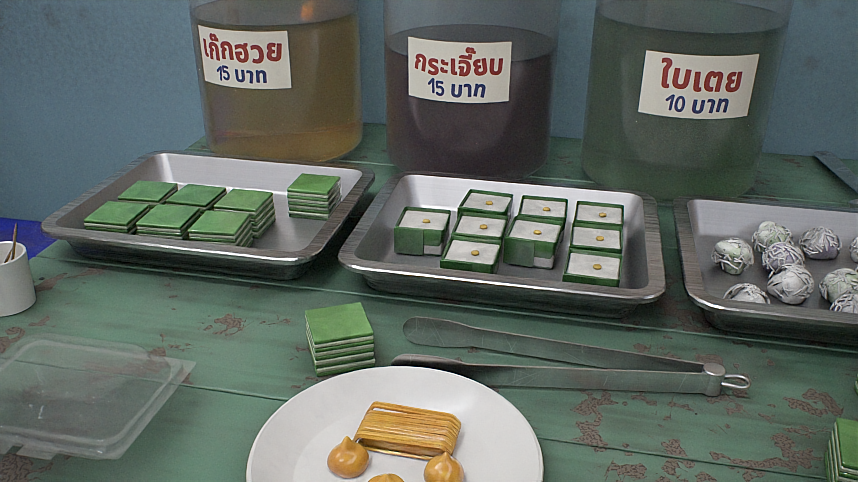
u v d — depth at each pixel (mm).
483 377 526
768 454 474
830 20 878
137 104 1119
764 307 559
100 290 646
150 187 750
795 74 912
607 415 507
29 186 1229
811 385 536
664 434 491
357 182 762
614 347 576
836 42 887
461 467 441
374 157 922
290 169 806
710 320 594
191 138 1126
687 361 530
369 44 1006
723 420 503
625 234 731
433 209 716
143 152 1154
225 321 605
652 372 518
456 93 777
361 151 939
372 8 983
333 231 666
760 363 558
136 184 757
